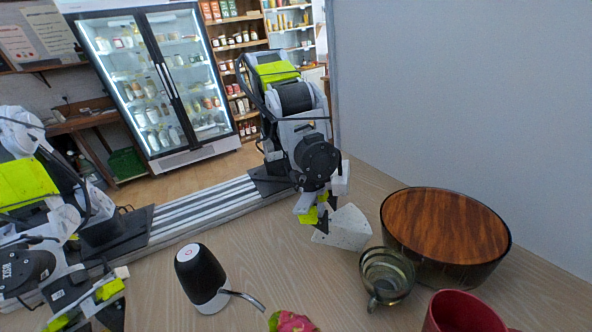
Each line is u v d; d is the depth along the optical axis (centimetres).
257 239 57.3
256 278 47.6
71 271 38.2
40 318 47.7
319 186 38.9
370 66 63.7
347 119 82.6
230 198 70.0
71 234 39.7
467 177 49.3
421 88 51.9
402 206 46.8
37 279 33.2
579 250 36.8
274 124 30.0
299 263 49.1
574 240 36.9
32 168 38.4
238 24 297.8
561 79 32.1
